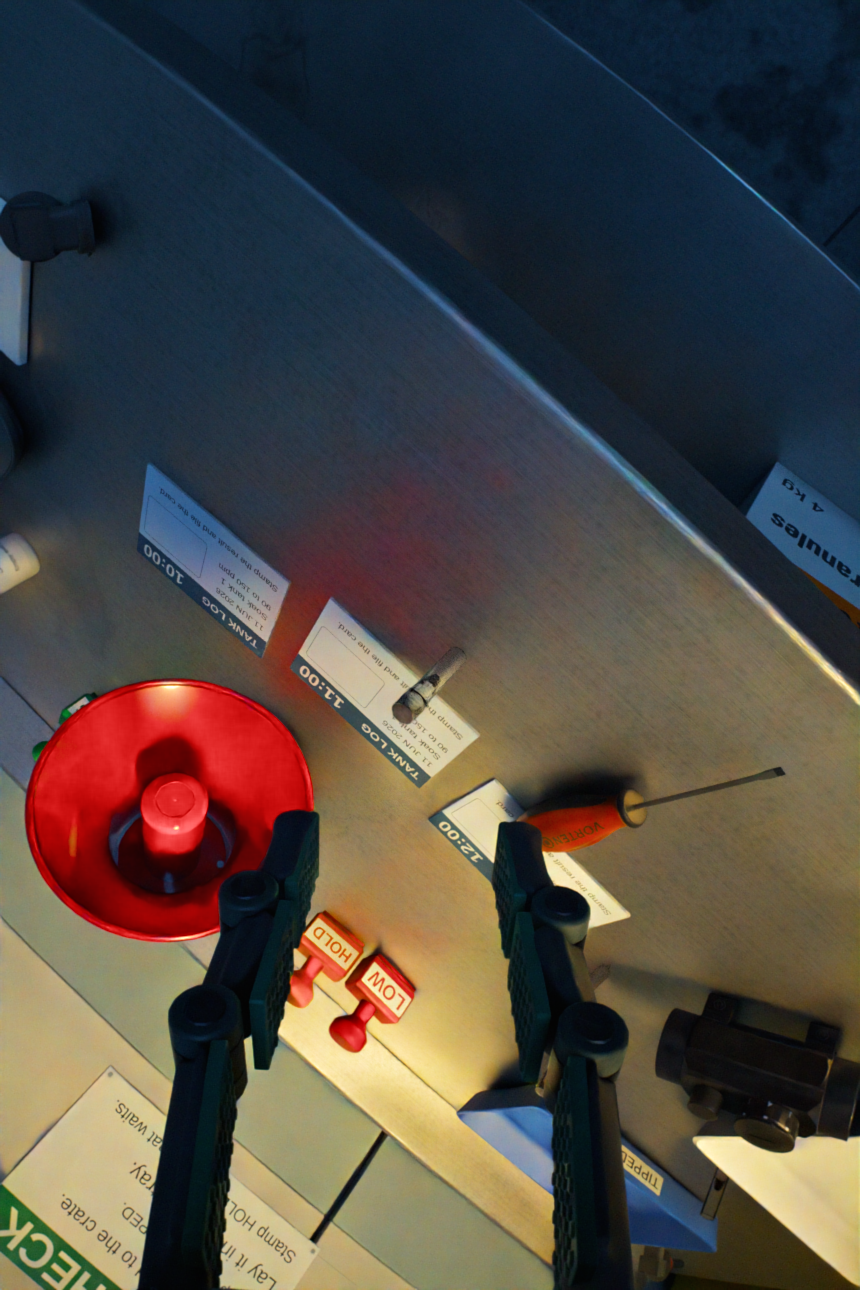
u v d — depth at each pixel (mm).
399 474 313
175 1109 141
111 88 278
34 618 605
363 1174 687
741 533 273
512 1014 188
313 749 477
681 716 305
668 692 301
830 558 782
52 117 302
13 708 723
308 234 272
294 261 282
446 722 386
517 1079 601
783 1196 452
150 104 273
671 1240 577
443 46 801
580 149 795
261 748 469
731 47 821
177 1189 120
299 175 262
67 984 657
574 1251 117
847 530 837
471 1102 637
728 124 874
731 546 265
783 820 306
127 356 364
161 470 400
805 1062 341
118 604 511
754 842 321
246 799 474
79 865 404
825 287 746
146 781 480
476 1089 663
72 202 311
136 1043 658
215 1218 124
